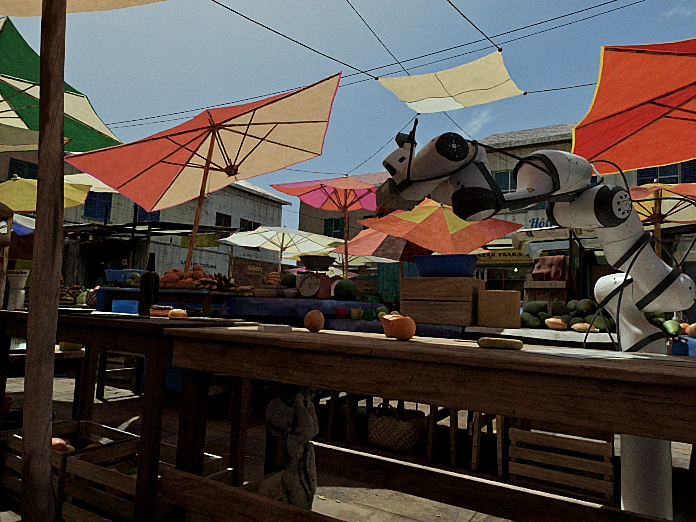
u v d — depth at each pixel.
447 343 1.272
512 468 2.391
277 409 1.501
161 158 4.175
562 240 7.795
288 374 1.181
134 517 1.441
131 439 1.997
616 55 2.313
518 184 1.155
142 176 4.229
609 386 0.828
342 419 3.564
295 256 11.441
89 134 4.750
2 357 1.986
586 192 1.191
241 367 1.261
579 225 1.229
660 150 3.722
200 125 3.893
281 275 16.726
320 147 5.017
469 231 7.176
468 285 2.601
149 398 1.466
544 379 0.882
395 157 1.106
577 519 1.246
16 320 1.949
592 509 1.231
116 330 1.605
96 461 1.817
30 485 0.794
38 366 0.826
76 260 9.536
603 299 1.386
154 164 4.167
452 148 0.979
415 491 1.475
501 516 1.341
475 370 0.949
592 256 11.541
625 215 1.150
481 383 0.940
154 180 4.427
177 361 1.388
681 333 2.617
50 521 0.805
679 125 3.467
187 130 4.011
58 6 0.949
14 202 5.743
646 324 1.311
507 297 2.530
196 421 1.376
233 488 1.241
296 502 1.435
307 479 1.474
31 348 0.829
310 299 3.115
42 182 0.881
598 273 12.198
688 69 2.738
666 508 1.230
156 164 4.173
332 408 2.982
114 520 1.627
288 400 1.522
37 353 0.829
